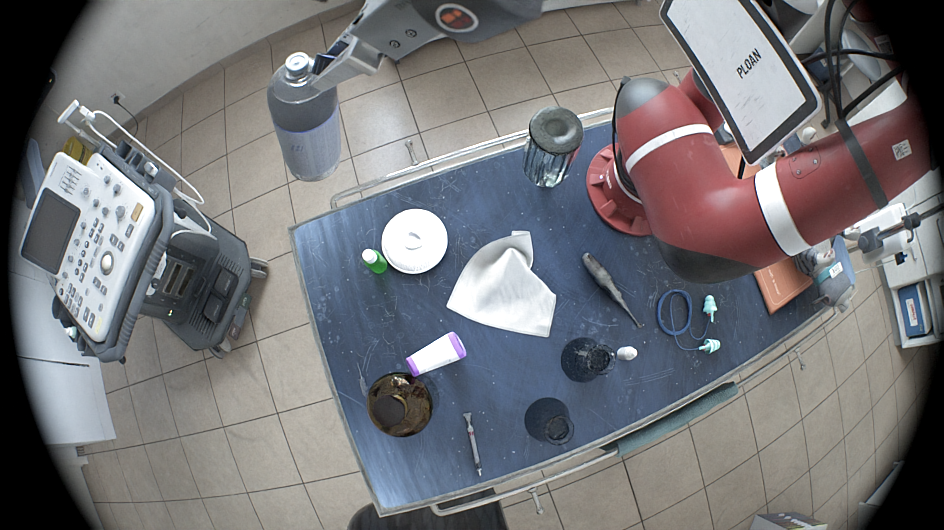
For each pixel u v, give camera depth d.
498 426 0.756
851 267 0.809
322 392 1.500
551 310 0.800
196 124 1.780
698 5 0.400
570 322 0.797
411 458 0.743
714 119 0.494
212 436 1.449
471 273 0.815
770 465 1.386
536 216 0.842
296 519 1.379
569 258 0.823
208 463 1.420
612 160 0.802
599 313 0.799
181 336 1.388
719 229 0.431
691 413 0.784
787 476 1.365
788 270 0.795
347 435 0.788
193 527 1.339
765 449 1.406
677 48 1.838
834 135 0.305
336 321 0.801
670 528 1.352
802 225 0.347
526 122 1.730
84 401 1.275
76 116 1.413
